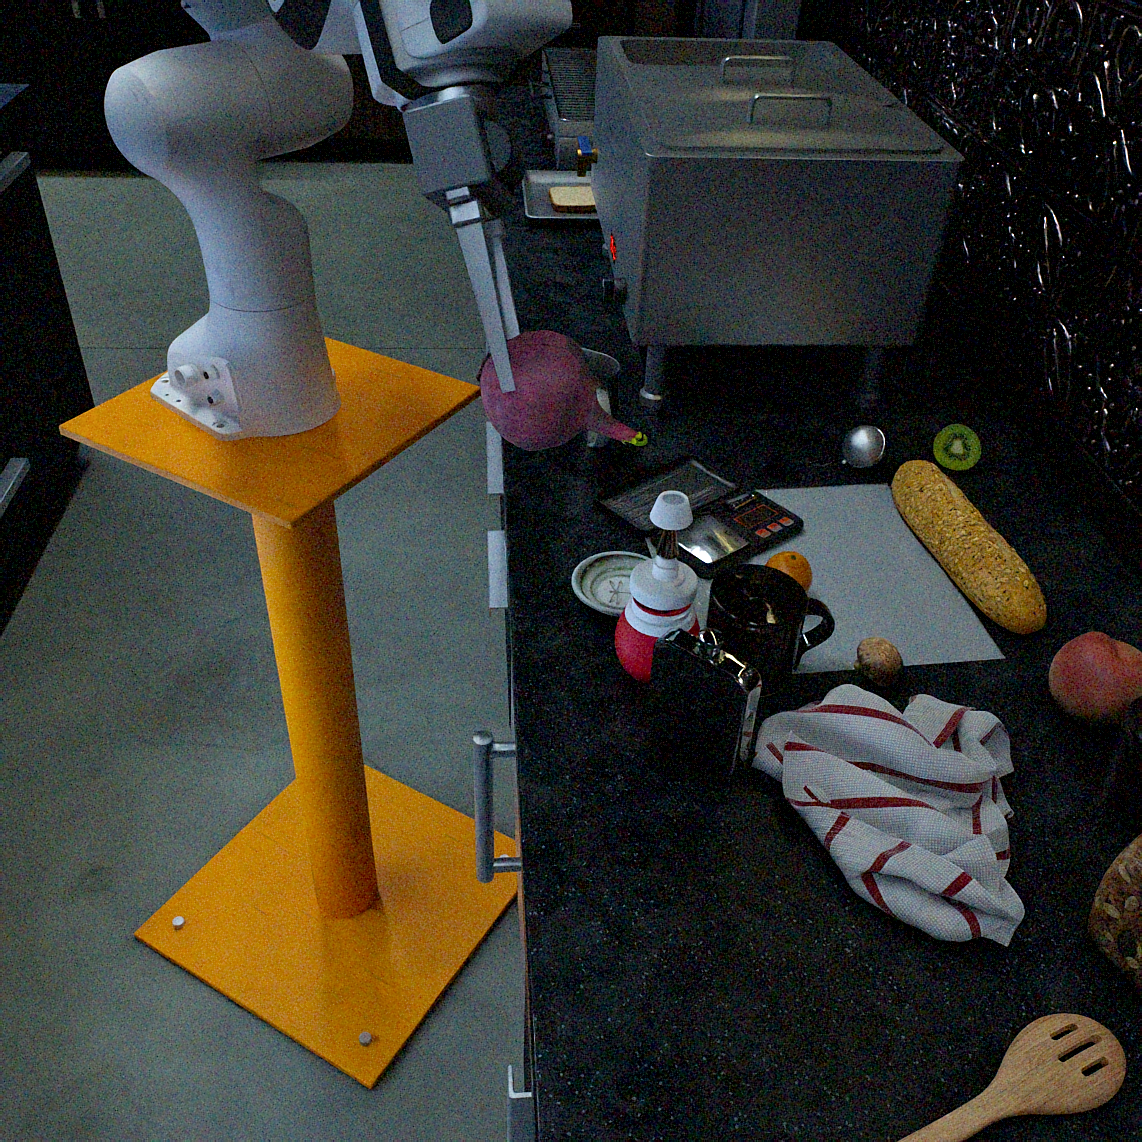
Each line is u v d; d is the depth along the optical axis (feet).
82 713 7.042
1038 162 4.365
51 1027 5.366
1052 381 4.286
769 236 4.033
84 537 8.531
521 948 5.169
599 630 3.390
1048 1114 2.227
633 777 2.919
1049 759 3.030
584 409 2.167
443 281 12.693
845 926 2.578
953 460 4.184
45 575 8.141
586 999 2.405
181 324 11.549
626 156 4.330
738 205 3.954
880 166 3.906
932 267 4.157
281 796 6.508
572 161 6.863
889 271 4.153
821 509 3.968
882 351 4.455
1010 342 4.614
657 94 4.401
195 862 6.165
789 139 3.969
